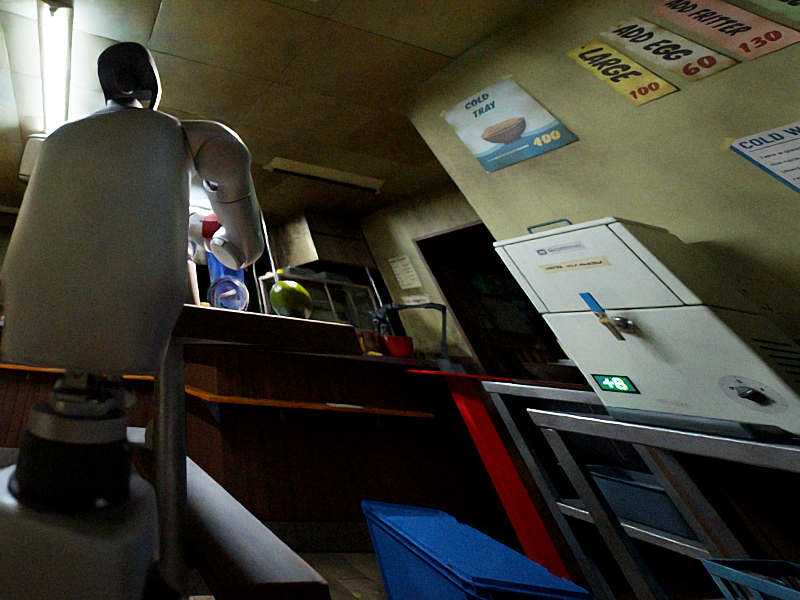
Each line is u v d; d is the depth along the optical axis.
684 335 0.730
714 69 0.910
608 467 1.139
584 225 0.908
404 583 1.122
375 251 3.135
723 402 0.673
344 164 2.527
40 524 0.171
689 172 0.918
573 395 1.061
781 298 0.767
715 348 0.692
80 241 0.266
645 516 0.936
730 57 0.892
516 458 1.946
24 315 0.242
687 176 0.920
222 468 1.644
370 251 3.180
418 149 2.279
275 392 1.920
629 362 0.792
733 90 0.878
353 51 1.622
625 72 1.068
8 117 2.369
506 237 1.282
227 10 1.488
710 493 0.797
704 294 0.737
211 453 1.774
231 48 1.670
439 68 1.666
